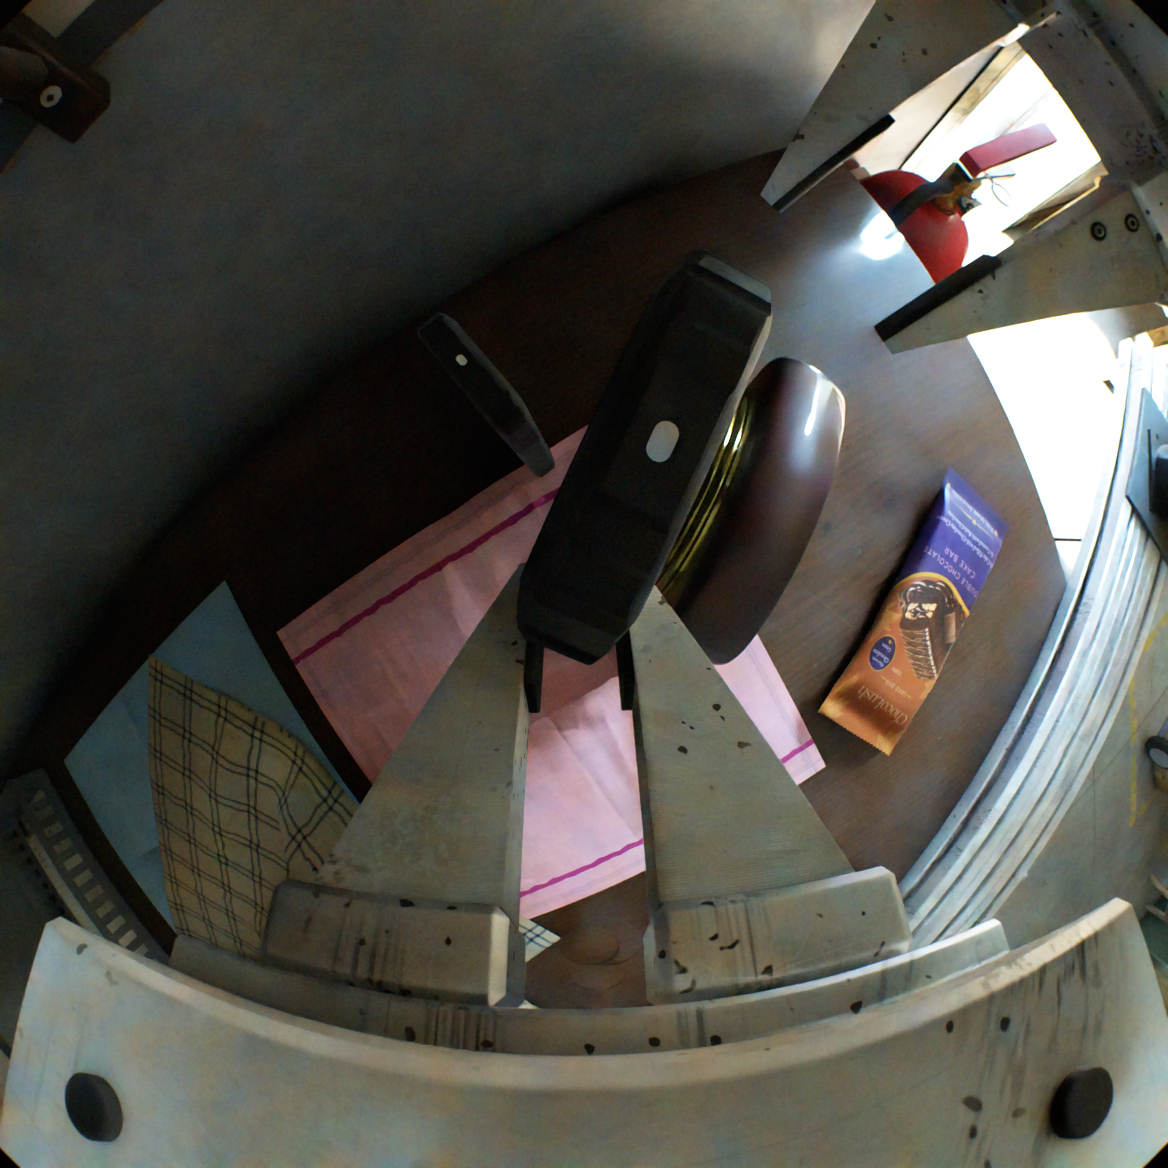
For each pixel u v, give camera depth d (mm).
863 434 290
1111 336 896
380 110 132
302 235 177
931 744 310
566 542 57
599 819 322
